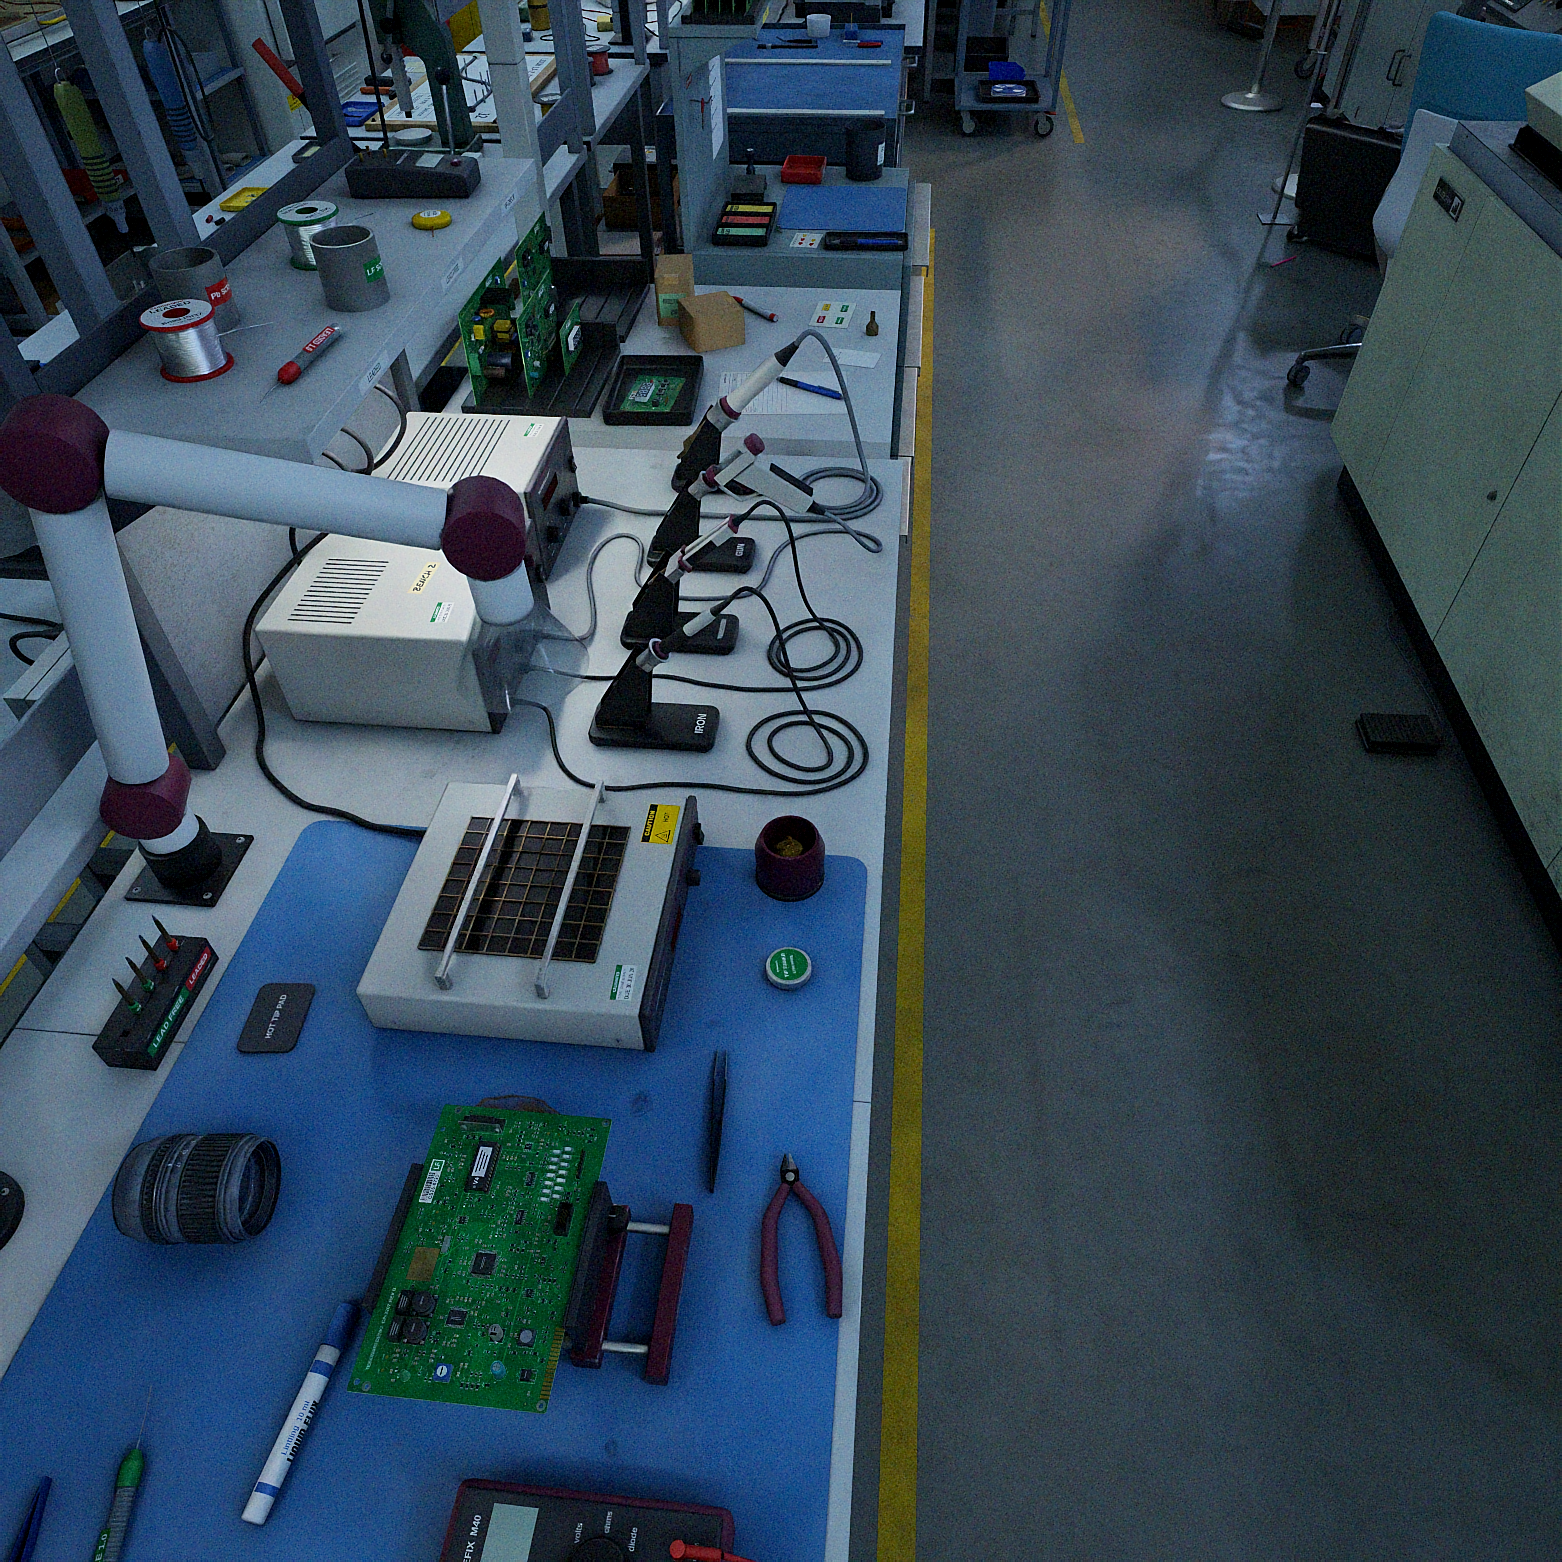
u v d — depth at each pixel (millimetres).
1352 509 3150
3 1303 810
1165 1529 1458
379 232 1220
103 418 925
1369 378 2961
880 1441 1535
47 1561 697
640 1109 910
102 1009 987
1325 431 3500
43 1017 982
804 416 1743
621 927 964
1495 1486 1487
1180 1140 1839
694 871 1044
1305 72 6342
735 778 1181
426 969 935
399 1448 739
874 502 1548
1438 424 2569
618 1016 906
